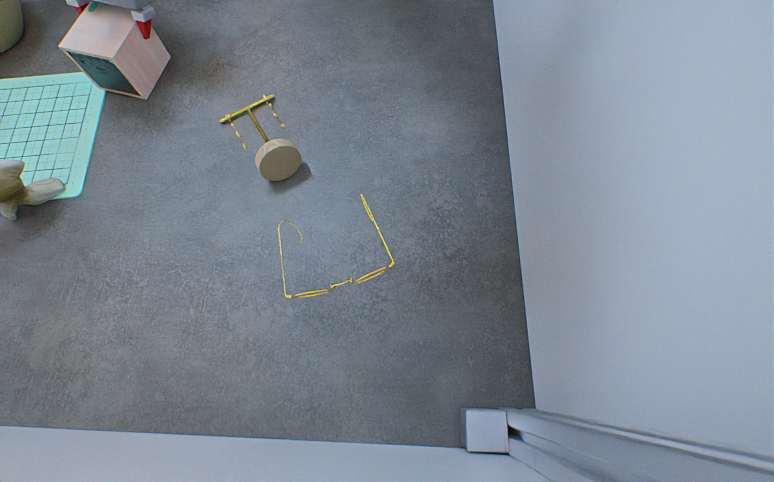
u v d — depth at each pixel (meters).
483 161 0.526
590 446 0.219
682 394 0.204
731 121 0.177
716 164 0.185
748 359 0.166
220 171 0.537
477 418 0.380
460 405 0.417
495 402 0.417
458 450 0.387
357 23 0.630
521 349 0.435
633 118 0.251
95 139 0.566
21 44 0.644
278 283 0.475
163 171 0.541
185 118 0.574
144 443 0.357
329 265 0.481
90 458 0.287
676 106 0.212
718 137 0.184
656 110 0.229
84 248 0.503
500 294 0.459
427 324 0.450
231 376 0.438
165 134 0.564
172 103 0.585
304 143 0.549
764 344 0.159
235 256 0.490
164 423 0.423
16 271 0.495
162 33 0.640
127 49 0.532
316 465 0.294
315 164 0.535
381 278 0.472
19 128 0.576
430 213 0.501
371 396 0.424
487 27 0.615
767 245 0.159
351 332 0.450
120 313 0.470
